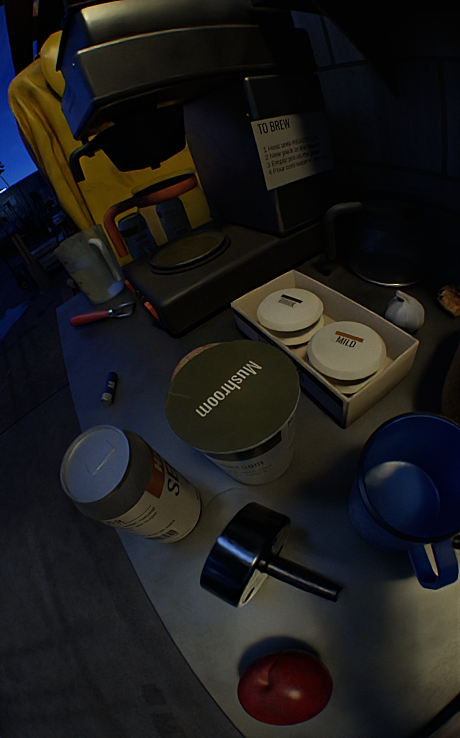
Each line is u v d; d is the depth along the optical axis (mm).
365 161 432
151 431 318
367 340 263
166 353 404
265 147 310
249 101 266
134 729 434
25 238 9519
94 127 277
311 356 279
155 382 370
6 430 1728
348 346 264
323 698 85
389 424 167
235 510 234
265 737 87
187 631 166
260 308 346
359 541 187
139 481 157
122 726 441
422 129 297
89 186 650
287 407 172
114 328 492
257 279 428
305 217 411
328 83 356
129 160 302
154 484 167
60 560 1010
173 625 171
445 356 275
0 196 7976
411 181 383
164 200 349
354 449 242
